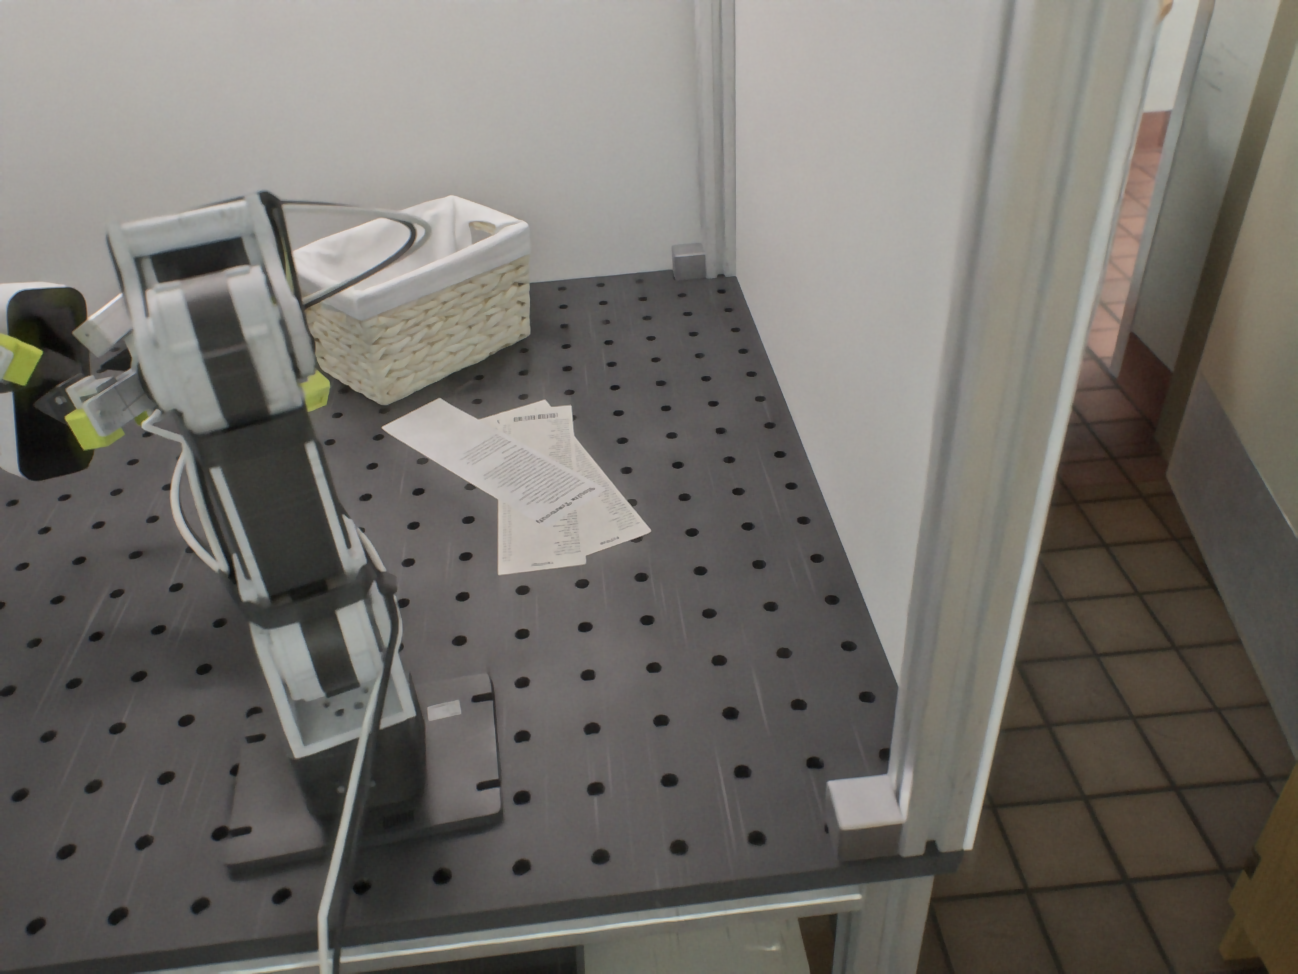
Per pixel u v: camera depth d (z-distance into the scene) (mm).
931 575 533
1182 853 1617
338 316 1104
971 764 591
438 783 696
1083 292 414
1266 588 1857
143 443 1086
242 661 815
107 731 764
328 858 665
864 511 799
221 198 1248
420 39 1164
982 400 440
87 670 817
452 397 1126
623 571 876
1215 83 2213
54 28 1122
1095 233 399
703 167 1243
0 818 706
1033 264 414
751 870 640
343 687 660
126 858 674
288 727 631
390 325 1064
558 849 660
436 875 655
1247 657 1936
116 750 748
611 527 924
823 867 639
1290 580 1769
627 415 1076
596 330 1234
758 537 902
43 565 929
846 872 642
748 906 679
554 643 811
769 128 1015
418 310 1085
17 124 1176
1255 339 1941
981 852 1638
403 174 1252
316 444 575
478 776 699
